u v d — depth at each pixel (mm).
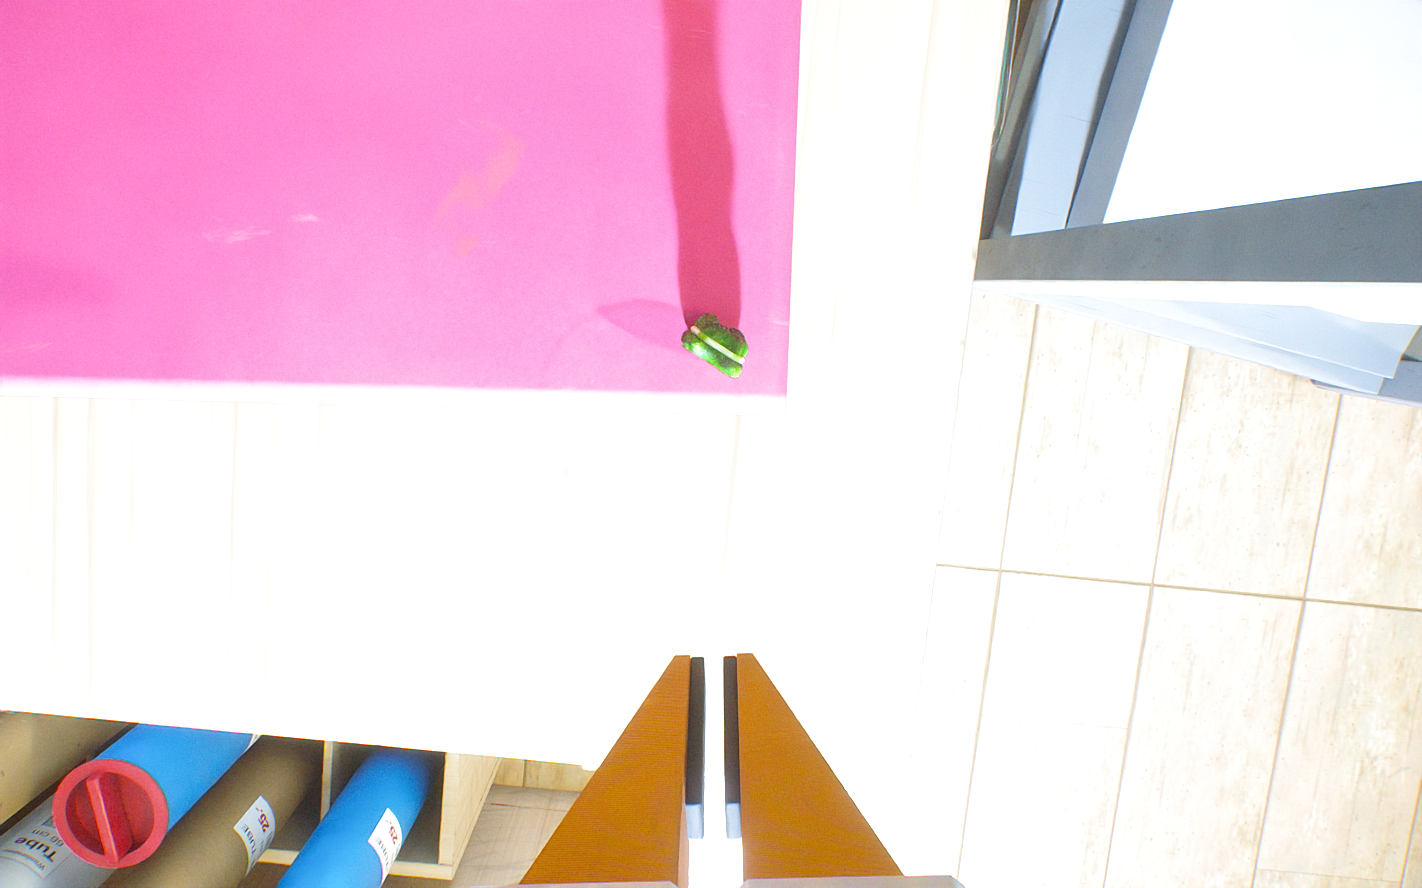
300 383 332
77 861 818
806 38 316
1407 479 1239
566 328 328
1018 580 1261
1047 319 1218
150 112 321
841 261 325
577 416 332
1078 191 1047
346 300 328
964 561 1258
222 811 880
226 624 343
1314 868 1306
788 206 322
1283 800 1295
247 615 342
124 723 875
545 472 335
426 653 343
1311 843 1302
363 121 320
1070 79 1038
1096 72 1037
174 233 326
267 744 1003
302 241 326
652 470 334
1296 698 1277
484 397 332
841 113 319
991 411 1233
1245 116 943
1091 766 1291
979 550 1256
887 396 330
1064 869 1310
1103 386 1228
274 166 323
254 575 341
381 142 321
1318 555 1252
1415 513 1244
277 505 337
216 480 336
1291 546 1251
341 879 810
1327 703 1277
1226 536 1251
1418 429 1231
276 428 334
